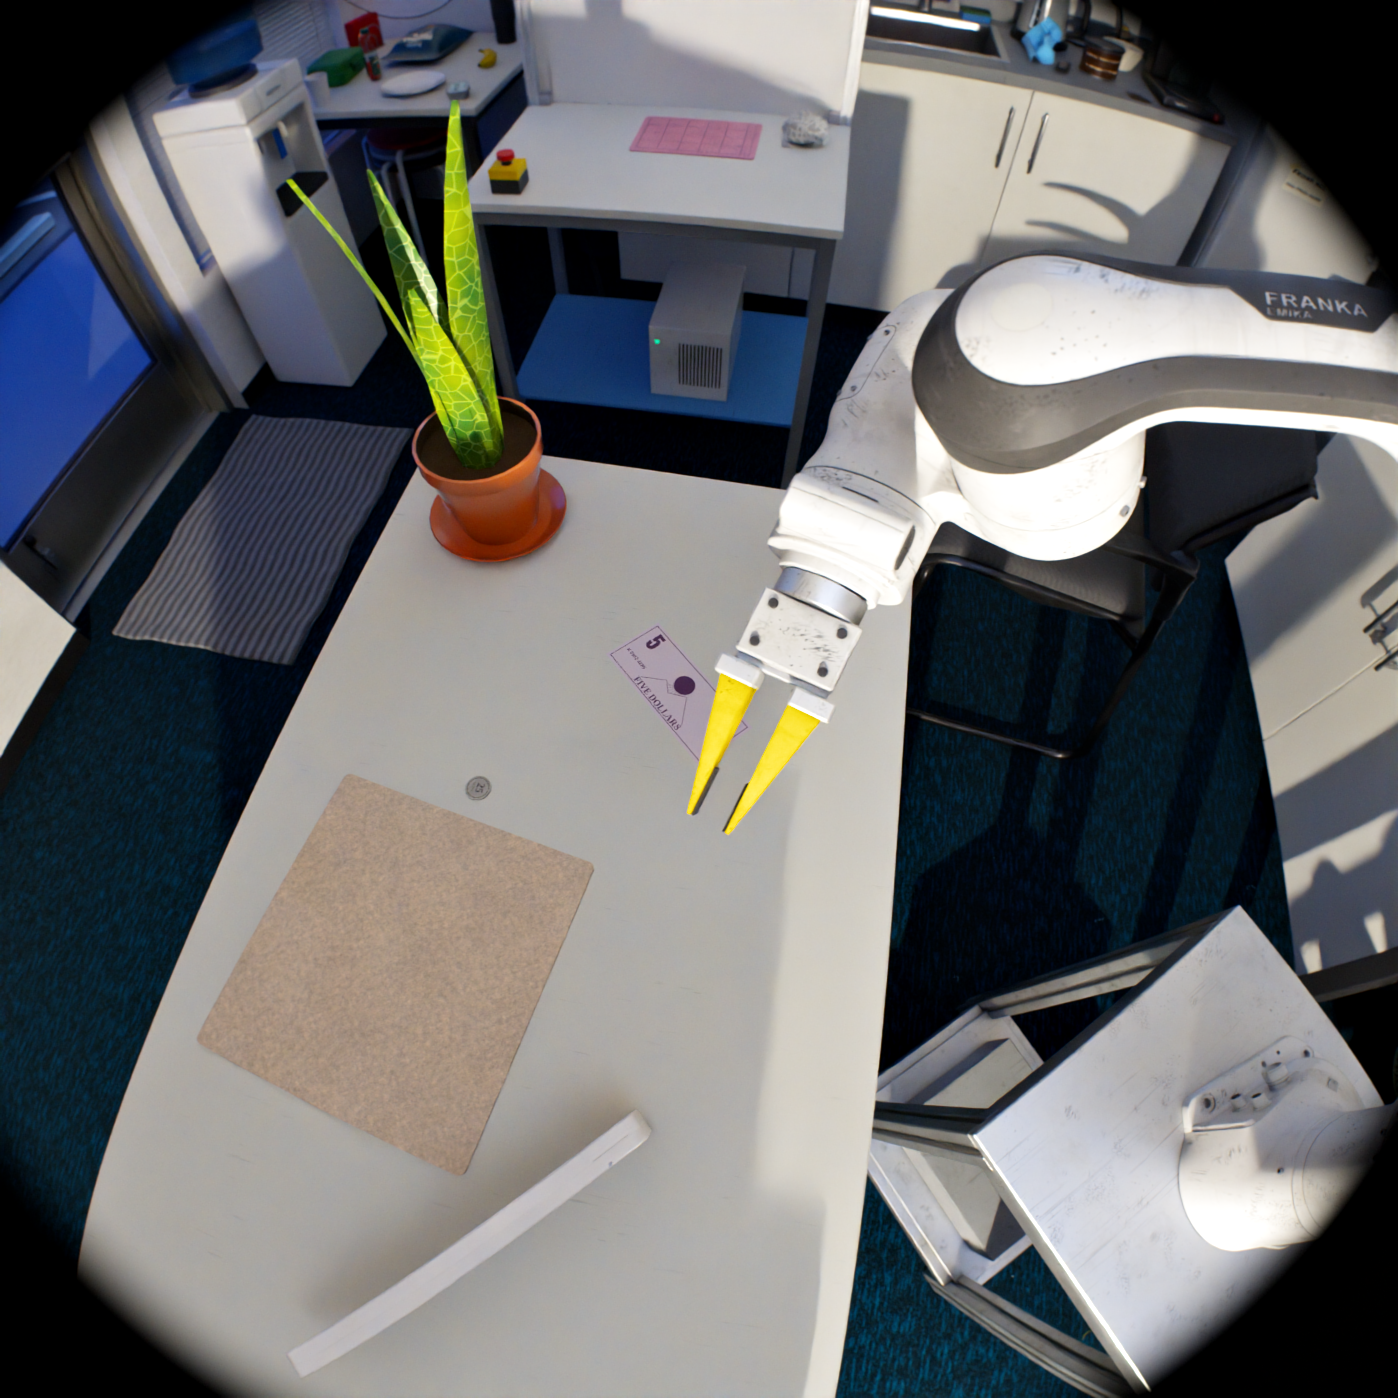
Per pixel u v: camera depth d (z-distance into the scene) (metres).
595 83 1.705
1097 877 1.573
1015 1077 1.160
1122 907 1.540
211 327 2.081
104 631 1.900
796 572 0.413
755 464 2.181
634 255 2.400
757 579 0.780
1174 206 1.858
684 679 0.720
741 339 2.117
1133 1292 0.543
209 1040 0.553
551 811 0.654
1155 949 0.806
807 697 0.413
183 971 0.582
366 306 2.313
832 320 2.537
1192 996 0.666
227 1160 0.513
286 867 0.628
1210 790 1.670
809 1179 0.515
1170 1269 0.549
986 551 1.334
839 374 2.388
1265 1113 0.540
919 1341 1.160
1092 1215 0.578
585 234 2.258
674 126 1.663
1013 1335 0.834
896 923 1.531
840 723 0.697
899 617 0.756
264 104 1.614
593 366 2.057
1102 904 1.544
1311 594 1.543
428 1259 0.486
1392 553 1.289
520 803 0.658
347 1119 0.528
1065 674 1.827
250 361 2.289
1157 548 1.088
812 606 0.415
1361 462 1.399
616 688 0.716
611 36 1.596
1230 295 0.247
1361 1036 1.377
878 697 0.710
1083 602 1.319
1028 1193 0.589
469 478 0.722
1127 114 1.679
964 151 1.894
